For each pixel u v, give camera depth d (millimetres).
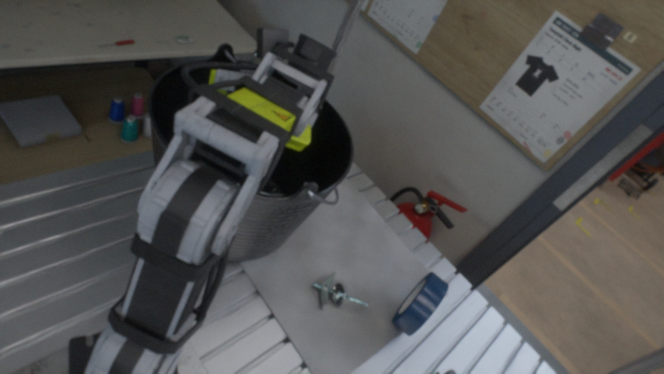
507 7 984
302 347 667
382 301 790
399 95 1277
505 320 2024
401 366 715
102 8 1180
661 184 4127
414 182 1321
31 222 652
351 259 833
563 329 2135
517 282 2254
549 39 937
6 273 580
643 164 3795
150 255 350
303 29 1494
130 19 1195
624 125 880
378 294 798
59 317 568
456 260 1284
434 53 1146
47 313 566
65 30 1051
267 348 648
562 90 945
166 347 411
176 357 442
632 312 2464
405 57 1227
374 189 1022
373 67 1319
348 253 841
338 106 1469
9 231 621
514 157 1075
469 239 1232
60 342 548
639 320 2435
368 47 1312
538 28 948
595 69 890
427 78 1194
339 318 729
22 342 534
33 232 634
